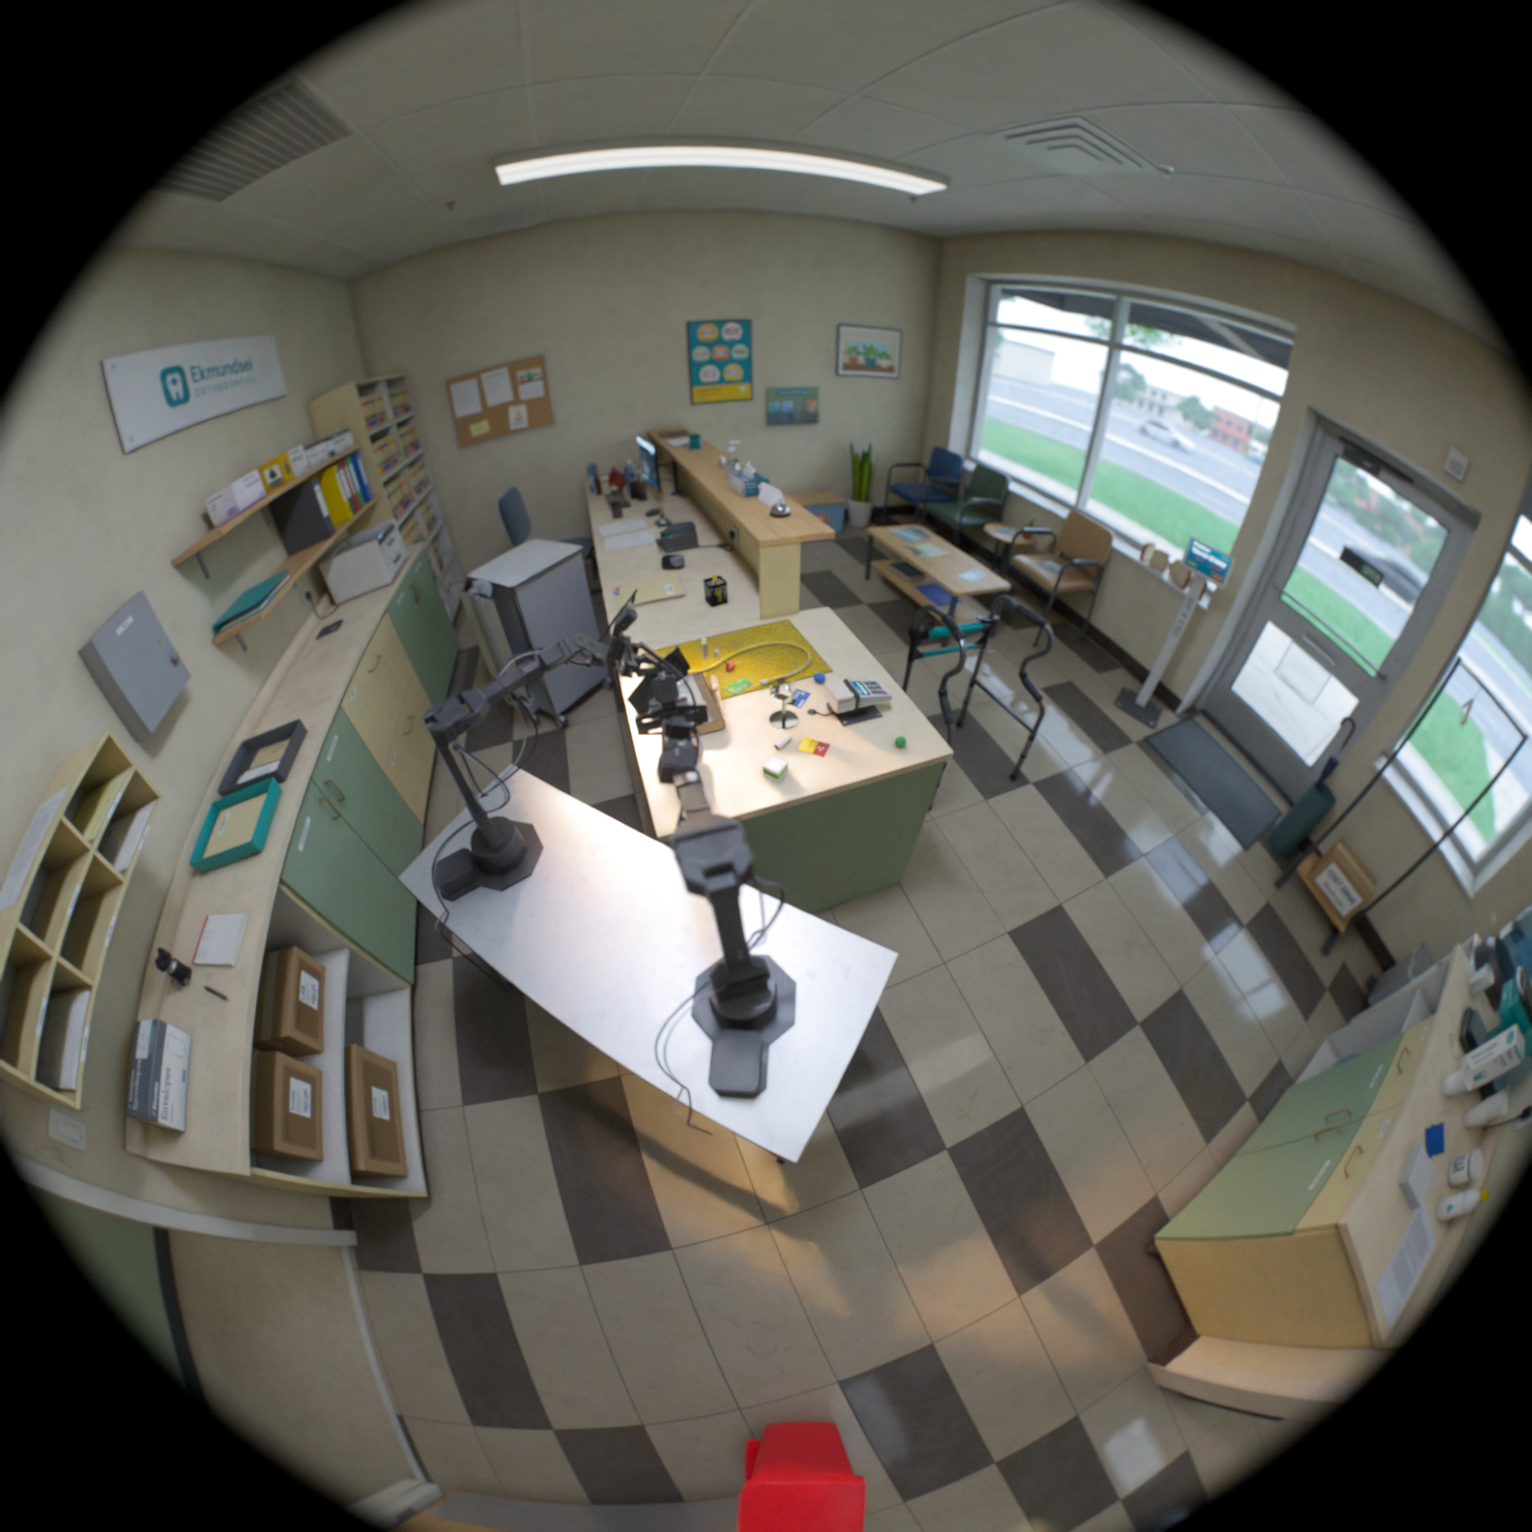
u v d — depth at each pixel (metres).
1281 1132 0.860
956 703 2.756
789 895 1.725
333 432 1.817
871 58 0.499
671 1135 1.344
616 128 0.948
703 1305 0.955
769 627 1.904
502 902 1.088
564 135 0.911
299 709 1.420
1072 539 3.009
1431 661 0.983
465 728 0.886
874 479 4.551
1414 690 1.113
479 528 3.606
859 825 1.555
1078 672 3.009
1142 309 2.577
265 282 0.877
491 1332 0.784
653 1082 0.833
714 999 0.875
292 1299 0.597
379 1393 0.454
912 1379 0.743
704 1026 0.905
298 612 1.748
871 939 1.827
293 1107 0.772
